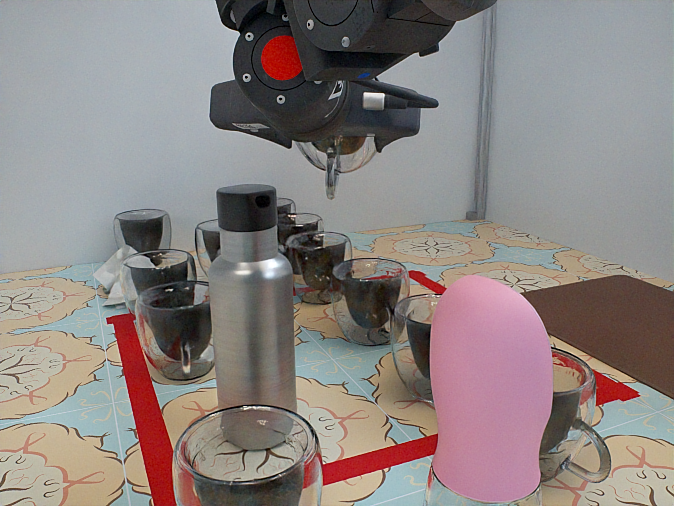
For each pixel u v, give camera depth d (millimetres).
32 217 991
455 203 1332
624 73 960
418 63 1206
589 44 1018
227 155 1098
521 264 1025
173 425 553
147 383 630
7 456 504
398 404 588
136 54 991
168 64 1016
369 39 247
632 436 527
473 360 305
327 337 742
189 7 1005
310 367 665
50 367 665
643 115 938
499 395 305
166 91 1026
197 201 1098
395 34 252
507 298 304
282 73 308
